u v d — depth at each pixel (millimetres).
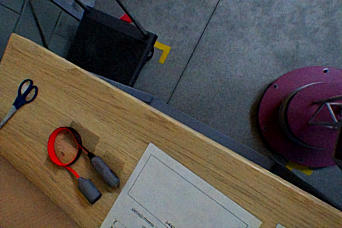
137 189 321
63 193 367
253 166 272
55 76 379
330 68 963
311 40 1030
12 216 311
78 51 1231
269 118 1036
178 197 300
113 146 338
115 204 332
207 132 1020
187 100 1218
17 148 403
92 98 353
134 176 323
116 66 1147
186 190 297
